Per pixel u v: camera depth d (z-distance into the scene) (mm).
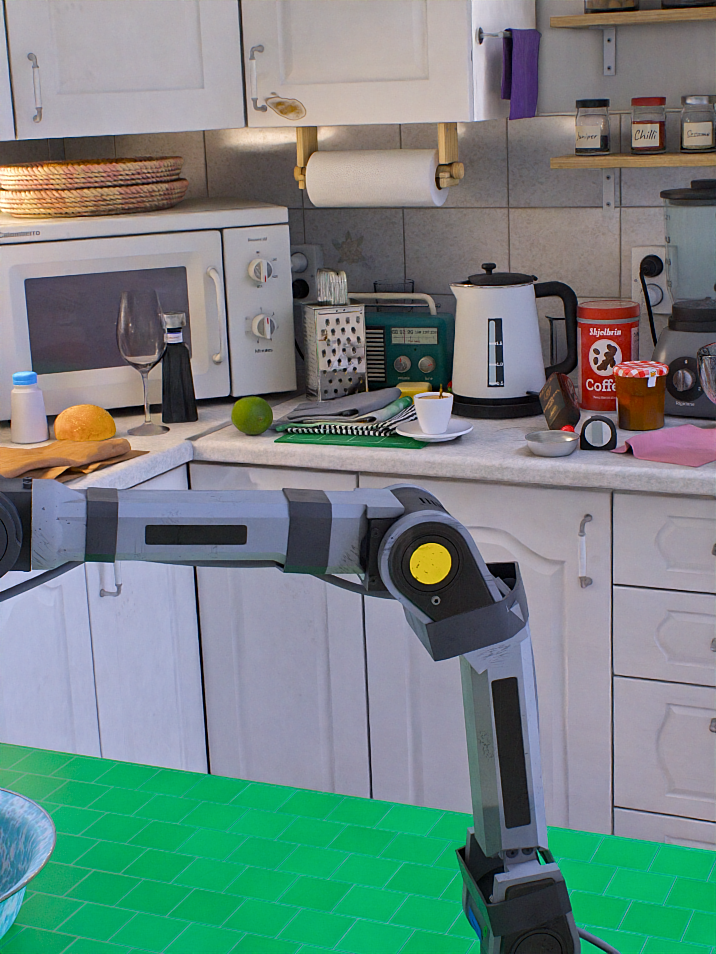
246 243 2702
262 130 3005
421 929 1352
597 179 2761
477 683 1020
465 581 976
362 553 998
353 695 2518
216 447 2480
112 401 2678
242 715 2623
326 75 2573
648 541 2252
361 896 1411
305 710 2563
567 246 2812
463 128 2840
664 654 2283
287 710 2578
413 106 2521
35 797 1637
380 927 1358
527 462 2273
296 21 2569
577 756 2380
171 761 2560
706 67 2648
